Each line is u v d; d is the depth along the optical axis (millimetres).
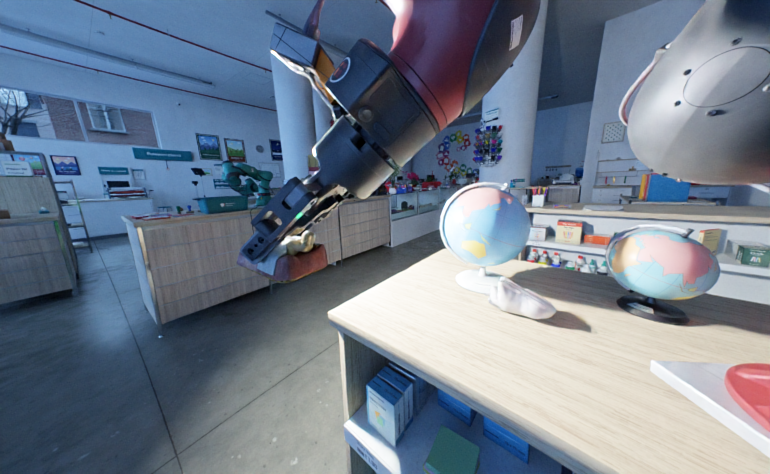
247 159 10126
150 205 6131
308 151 6210
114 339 2023
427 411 567
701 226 1643
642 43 4910
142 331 2103
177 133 8436
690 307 512
